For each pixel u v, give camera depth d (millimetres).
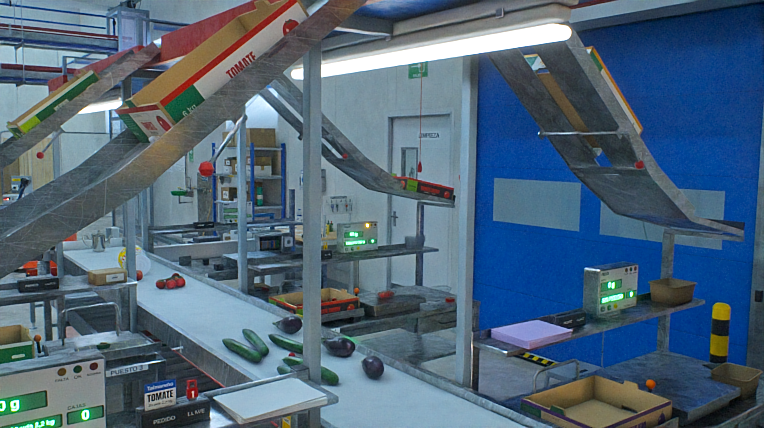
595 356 4857
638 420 2030
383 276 7060
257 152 9344
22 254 1123
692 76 4198
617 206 2696
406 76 6585
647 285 4499
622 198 2599
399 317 3682
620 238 4657
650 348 4495
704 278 4177
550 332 2284
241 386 1741
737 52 3968
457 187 6070
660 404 2103
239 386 1738
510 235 5481
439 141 6313
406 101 6604
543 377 5008
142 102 1525
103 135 16050
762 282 3841
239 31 1655
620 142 2242
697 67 4169
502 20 1608
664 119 4356
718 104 4067
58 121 2764
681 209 2446
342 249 3959
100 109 4745
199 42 2622
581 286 4935
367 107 7147
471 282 2244
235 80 1331
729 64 4009
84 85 2829
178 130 1269
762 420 2473
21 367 1341
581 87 2107
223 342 2728
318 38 1441
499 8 1604
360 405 2141
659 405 2096
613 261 4704
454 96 6042
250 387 1758
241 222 3654
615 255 4688
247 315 3269
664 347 3068
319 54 1805
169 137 1260
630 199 2574
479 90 5716
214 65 1319
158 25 3331
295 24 1422
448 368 5190
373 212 7153
